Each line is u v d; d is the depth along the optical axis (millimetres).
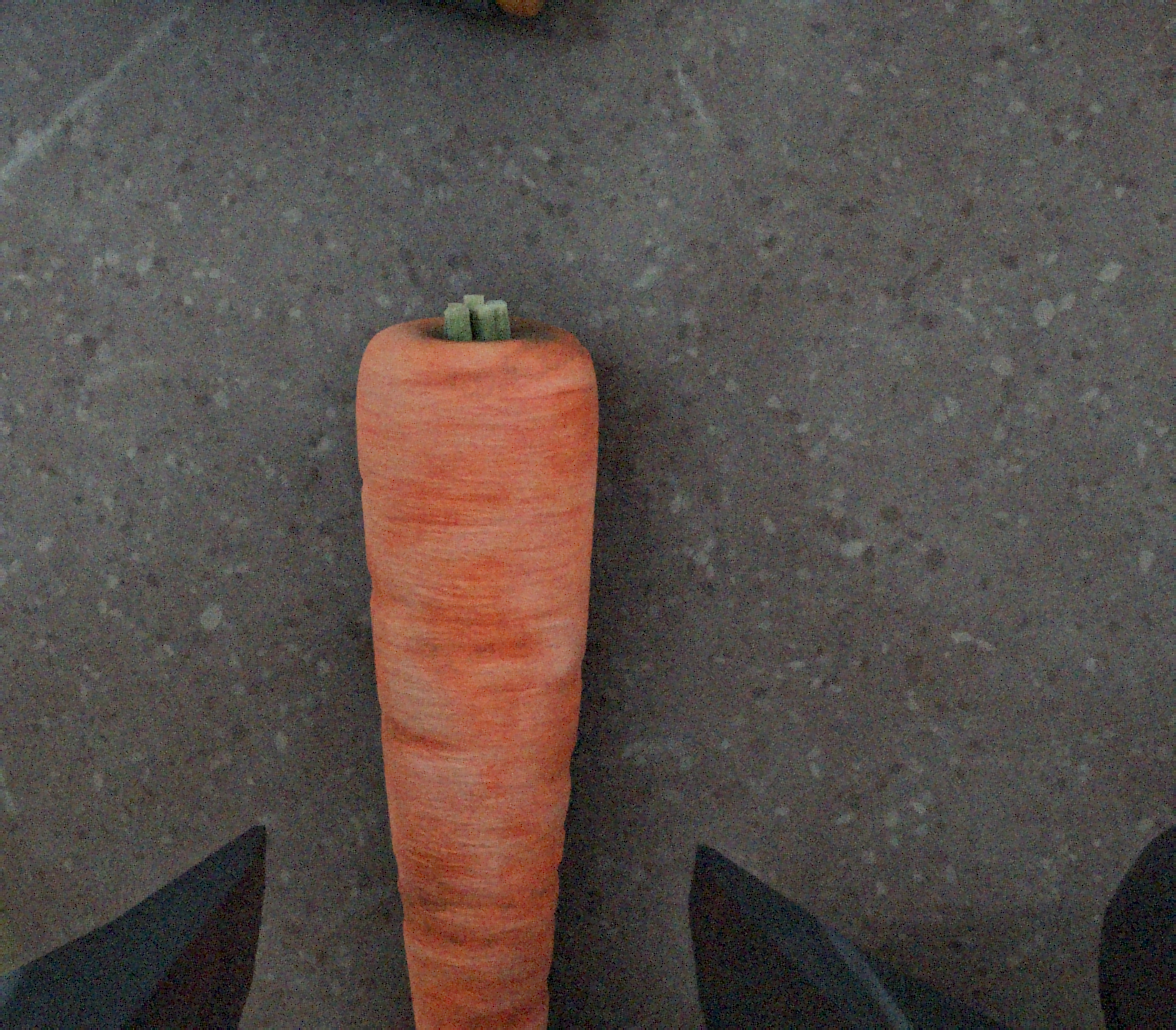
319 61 246
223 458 261
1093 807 242
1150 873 156
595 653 254
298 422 257
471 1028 247
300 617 263
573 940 264
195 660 269
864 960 188
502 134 242
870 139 231
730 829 255
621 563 250
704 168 237
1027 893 246
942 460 238
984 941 249
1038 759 242
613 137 239
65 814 279
